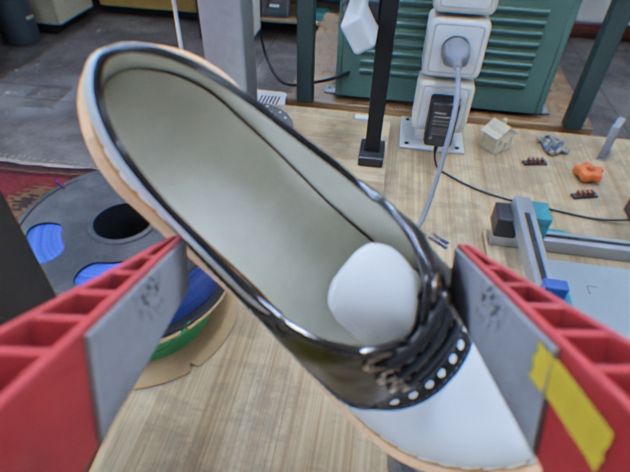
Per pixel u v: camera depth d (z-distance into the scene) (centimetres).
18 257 29.4
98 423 9.6
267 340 51.8
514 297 11.1
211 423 44.7
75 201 47.9
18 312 29.8
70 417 8.5
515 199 59.1
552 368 9.1
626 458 7.0
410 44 95.0
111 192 49.2
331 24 142.8
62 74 274.7
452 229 66.5
